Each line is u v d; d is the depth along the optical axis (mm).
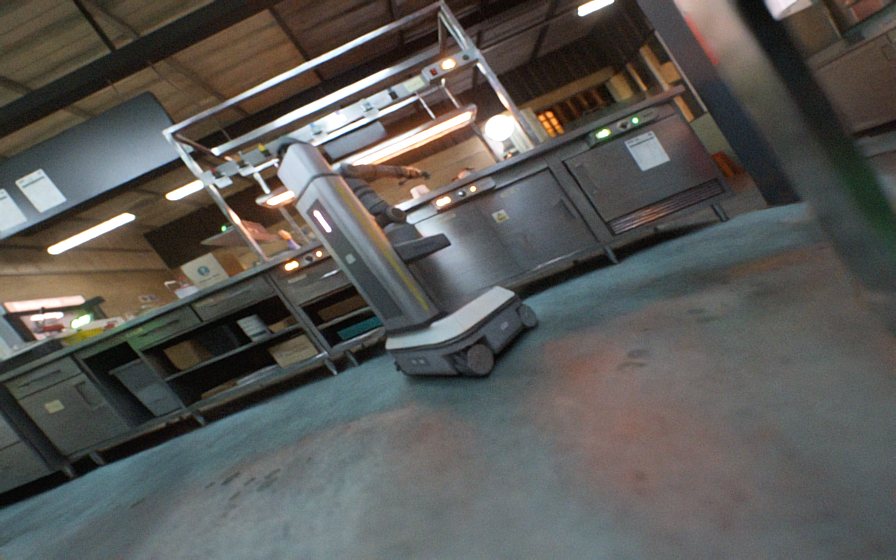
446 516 436
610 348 726
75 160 1856
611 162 1456
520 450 508
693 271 1015
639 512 336
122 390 1737
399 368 1094
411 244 1019
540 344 925
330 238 970
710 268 979
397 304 922
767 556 260
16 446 1648
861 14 3645
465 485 480
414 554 397
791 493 297
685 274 1017
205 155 3445
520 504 407
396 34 3103
